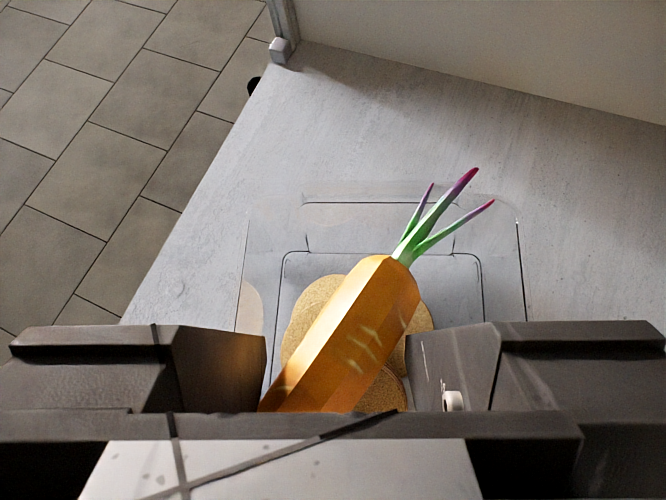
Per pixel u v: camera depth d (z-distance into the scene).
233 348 0.110
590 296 0.365
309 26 0.483
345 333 0.146
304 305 0.375
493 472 0.052
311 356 0.144
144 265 1.282
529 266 0.380
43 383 0.063
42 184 1.430
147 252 1.296
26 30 1.712
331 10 0.451
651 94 0.391
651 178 0.397
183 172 1.386
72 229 1.354
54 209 1.389
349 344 0.145
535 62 0.409
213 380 0.091
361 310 0.150
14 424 0.052
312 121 0.462
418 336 0.134
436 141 0.436
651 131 0.414
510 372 0.065
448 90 0.457
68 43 1.659
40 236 1.358
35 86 1.596
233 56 1.543
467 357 0.085
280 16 0.459
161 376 0.065
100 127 1.491
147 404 0.060
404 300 0.157
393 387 0.311
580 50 0.381
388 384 0.312
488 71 0.440
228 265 0.412
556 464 0.052
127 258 1.296
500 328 0.070
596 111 0.429
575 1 0.346
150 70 1.562
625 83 0.392
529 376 0.063
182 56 1.570
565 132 0.424
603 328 0.069
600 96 0.414
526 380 0.062
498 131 0.433
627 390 0.060
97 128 1.491
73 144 1.477
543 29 0.377
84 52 1.632
